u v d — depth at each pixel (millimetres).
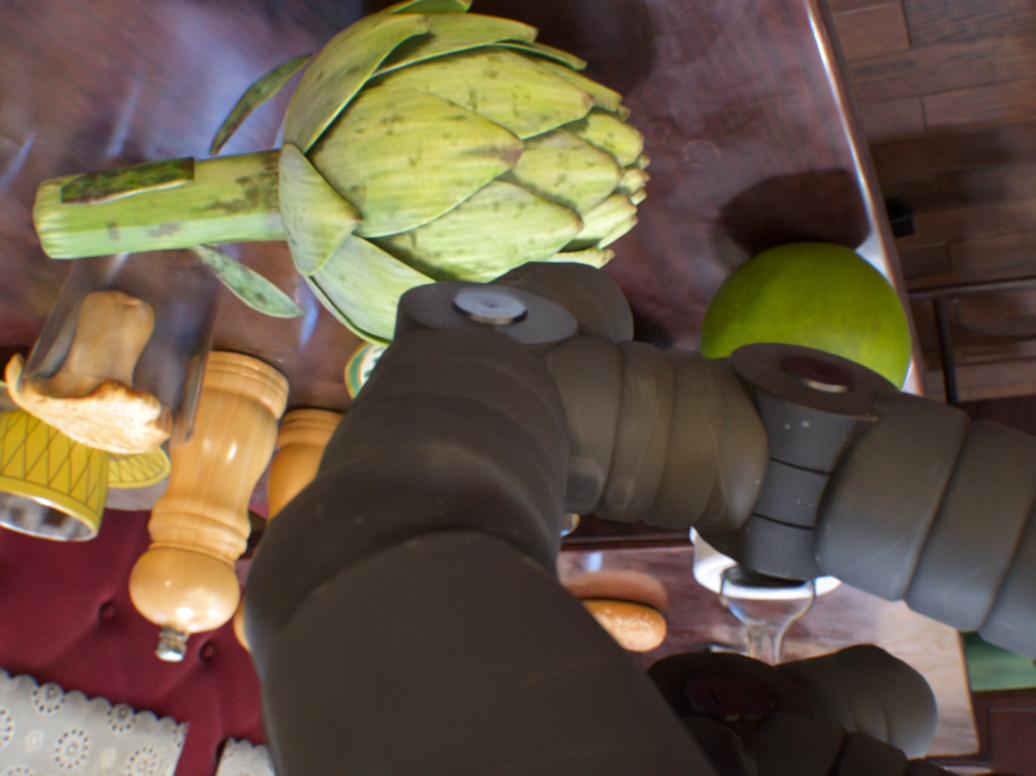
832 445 80
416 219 225
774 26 262
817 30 261
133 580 432
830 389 83
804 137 299
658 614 792
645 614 779
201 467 453
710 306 334
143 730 1241
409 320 84
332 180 229
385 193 224
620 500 83
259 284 260
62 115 327
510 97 231
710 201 333
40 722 1104
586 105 240
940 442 78
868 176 326
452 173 222
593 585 757
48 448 514
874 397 84
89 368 412
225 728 1395
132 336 431
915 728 107
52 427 522
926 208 1280
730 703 100
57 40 294
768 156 309
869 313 303
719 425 82
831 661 111
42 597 1117
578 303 99
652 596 767
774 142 303
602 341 86
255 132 327
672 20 265
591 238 255
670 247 360
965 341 1558
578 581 752
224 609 438
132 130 332
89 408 403
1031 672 1856
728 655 108
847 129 294
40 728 1104
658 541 669
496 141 223
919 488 76
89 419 423
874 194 335
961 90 1084
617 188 256
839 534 80
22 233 399
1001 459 76
